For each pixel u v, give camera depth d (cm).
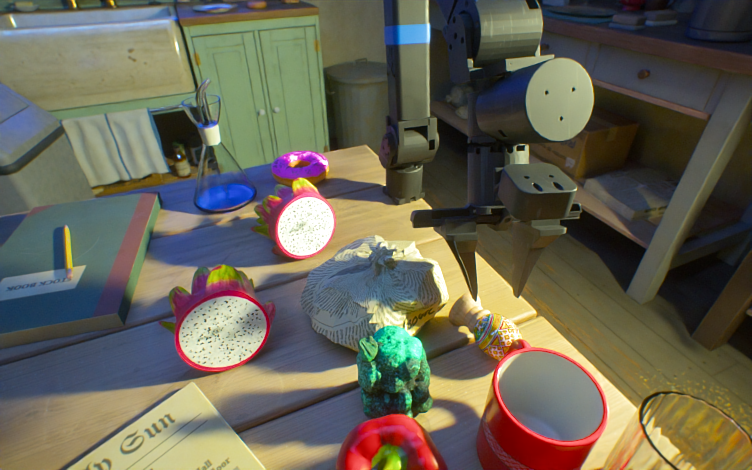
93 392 40.9
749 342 141.7
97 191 201.4
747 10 112.0
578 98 30.9
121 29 165.6
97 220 62.3
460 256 39.6
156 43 172.8
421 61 56.5
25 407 39.8
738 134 117.9
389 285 42.7
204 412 38.0
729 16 113.9
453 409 38.8
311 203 54.9
